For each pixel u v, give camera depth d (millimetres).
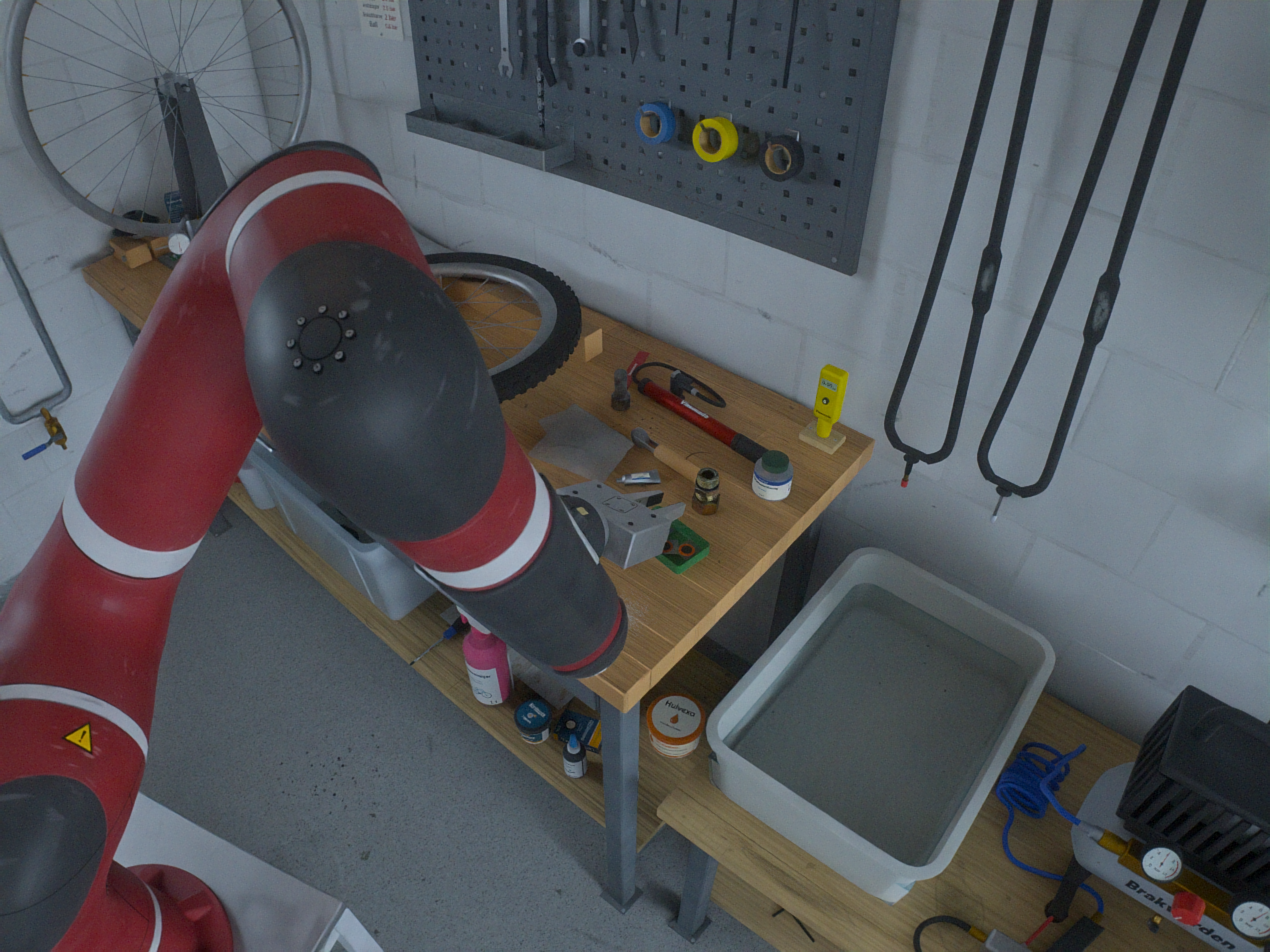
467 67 1382
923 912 992
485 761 1770
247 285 371
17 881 420
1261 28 655
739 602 1725
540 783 1732
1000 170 908
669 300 1402
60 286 1771
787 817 1030
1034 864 1033
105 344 1931
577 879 1568
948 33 858
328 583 1870
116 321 1929
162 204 1889
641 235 1361
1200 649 1034
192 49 1762
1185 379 878
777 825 1069
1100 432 990
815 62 968
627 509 918
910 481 1255
